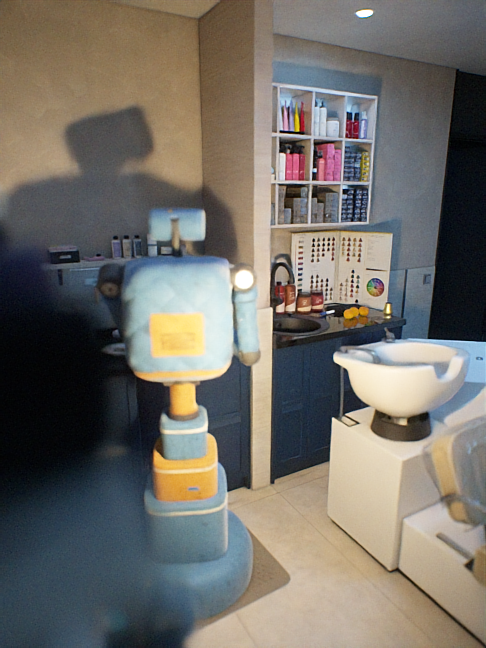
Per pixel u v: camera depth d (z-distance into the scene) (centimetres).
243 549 201.2
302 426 275.1
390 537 204.2
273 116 261.9
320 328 273.0
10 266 35.6
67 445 19.1
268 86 216.3
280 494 267.2
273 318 295.8
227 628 184.2
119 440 22.4
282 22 256.9
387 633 181.8
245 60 216.3
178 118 258.6
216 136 251.5
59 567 16.6
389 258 307.0
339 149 288.3
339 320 292.0
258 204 228.6
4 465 18.4
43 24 217.7
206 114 258.1
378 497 207.4
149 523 18.8
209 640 179.2
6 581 16.0
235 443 258.2
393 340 231.5
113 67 236.5
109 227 254.5
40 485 21.3
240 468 264.1
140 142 251.8
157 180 261.2
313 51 289.3
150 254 261.3
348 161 291.3
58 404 18.1
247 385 251.8
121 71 238.8
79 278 253.2
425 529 195.1
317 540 231.2
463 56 320.5
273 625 185.4
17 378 17.6
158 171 260.2
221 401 246.8
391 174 344.5
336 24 260.2
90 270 255.1
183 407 185.8
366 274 320.3
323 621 187.1
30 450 18.5
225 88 236.0
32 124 225.2
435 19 253.5
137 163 253.6
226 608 191.7
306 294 307.8
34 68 220.2
